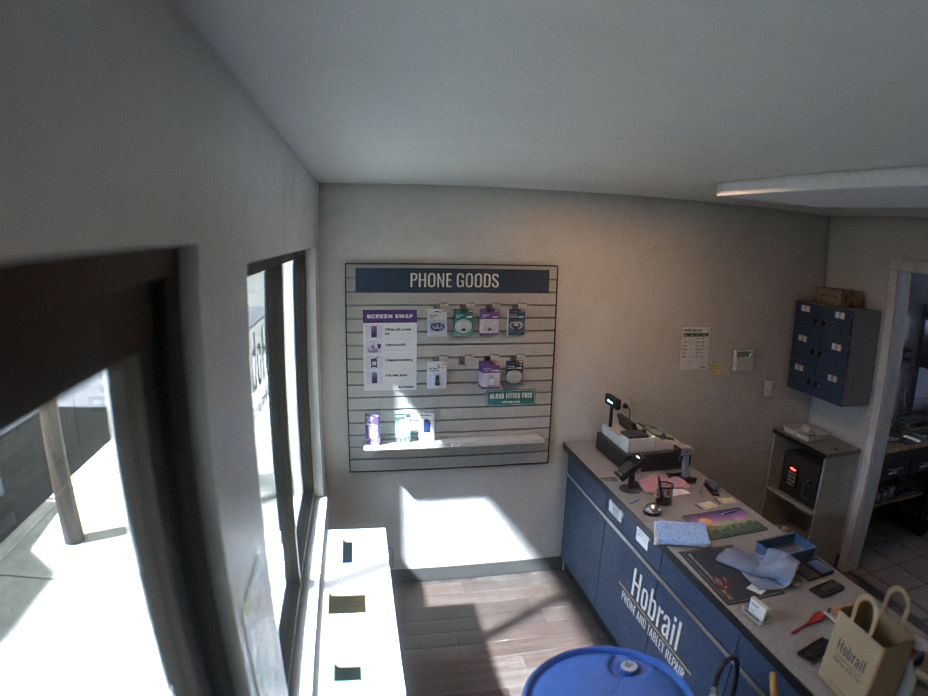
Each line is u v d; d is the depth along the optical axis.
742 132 1.287
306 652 1.834
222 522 0.851
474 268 3.260
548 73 0.932
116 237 0.475
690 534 2.342
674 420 3.714
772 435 3.910
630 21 0.665
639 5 0.611
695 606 2.116
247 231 1.112
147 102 0.525
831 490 3.427
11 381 0.368
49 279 0.399
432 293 3.240
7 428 0.358
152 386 0.700
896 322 3.156
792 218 3.629
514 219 3.272
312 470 3.036
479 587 3.527
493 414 3.439
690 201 3.460
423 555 3.544
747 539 2.326
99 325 0.539
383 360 3.253
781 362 3.811
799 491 3.638
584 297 3.437
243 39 0.733
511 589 3.510
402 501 3.450
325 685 1.715
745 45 0.699
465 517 3.549
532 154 1.902
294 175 1.892
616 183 2.728
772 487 3.893
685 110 1.127
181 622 0.732
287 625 1.911
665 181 2.504
